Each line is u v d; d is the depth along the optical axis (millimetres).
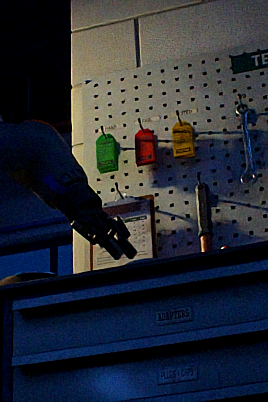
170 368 1553
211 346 1552
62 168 1860
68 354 1585
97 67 2723
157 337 1553
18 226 7484
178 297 1610
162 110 2560
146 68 2641
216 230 2348
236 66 2555
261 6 2652
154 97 2588
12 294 1714
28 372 1627
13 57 6858
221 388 1482
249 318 1555
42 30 6631
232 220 2373
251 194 2365
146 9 2770
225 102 2513
